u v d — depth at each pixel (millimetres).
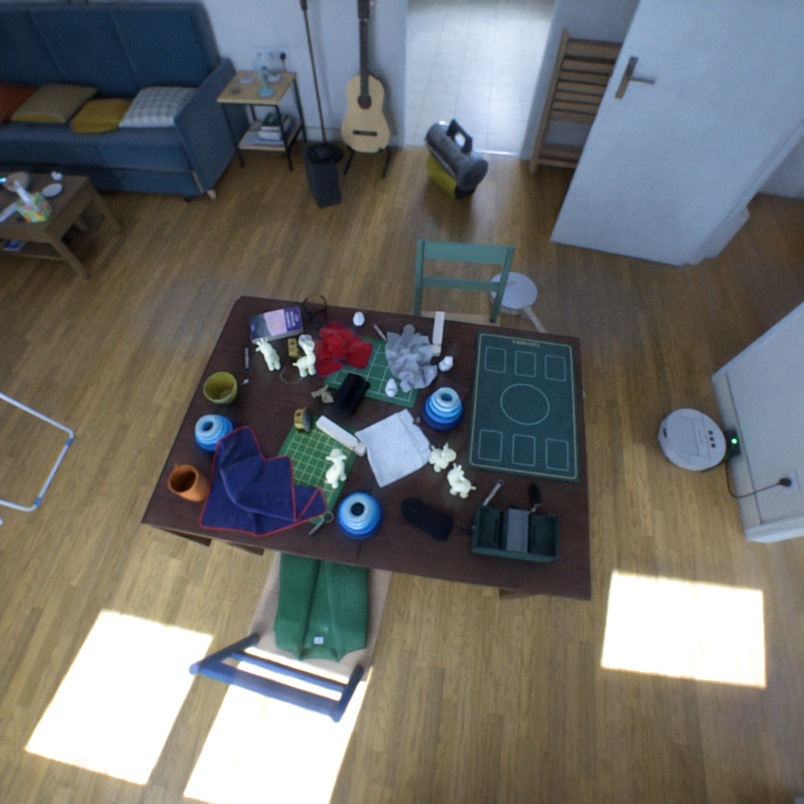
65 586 1696
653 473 1952
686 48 1653
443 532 1091
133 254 2662
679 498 1893
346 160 3144
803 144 2659
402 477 1190
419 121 3425
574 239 2644
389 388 1293
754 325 2393
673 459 1945
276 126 2871
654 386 2185
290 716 1491
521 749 1442
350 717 1492
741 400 1970
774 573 1725
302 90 2953
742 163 1985
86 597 1677
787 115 1758
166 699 1509
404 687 1542
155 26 2491
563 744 1448
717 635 1613
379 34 2568
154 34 2530
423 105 3558
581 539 1105
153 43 2576
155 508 1140
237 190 2973
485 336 1423
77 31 2563
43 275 2581
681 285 2541
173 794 1368
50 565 1736
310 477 1185
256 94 2670
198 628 1632
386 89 2868
